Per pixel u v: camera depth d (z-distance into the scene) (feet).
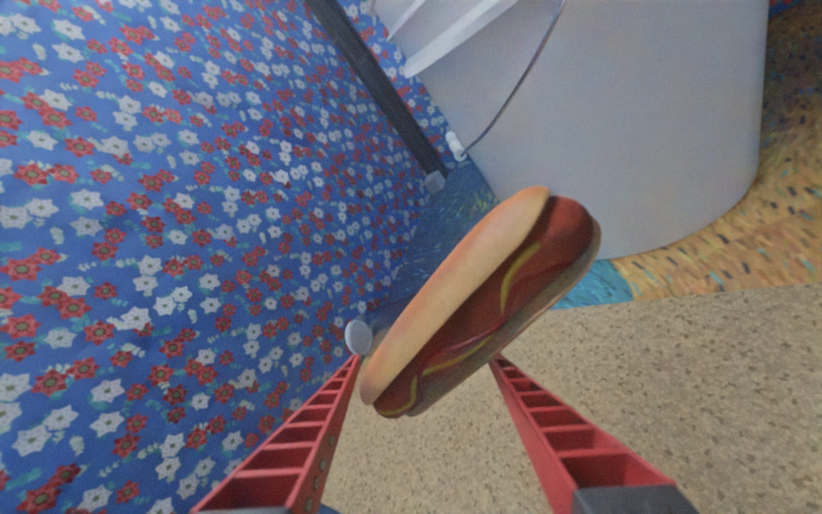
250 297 1.241
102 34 1.058
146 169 1.067
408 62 0.952
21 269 0.806
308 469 0.279
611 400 0.803
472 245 0.344
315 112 1.750
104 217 0.955
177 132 1.170
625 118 0.749
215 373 1.089
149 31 1.175
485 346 0.435
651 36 0.641
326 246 1.595
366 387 0.501
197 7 1.346
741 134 0.828
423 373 0.450
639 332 0.873
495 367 0.464
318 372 1.398
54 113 0.921
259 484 0.277
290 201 1.488
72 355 0.841
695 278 0.892
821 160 0.904
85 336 0.867
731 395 0.676
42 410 0.781
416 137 2.346
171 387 0.987
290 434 0.346
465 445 0.953
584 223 0.309
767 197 0.924
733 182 0.902
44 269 0.837
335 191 1.732
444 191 2.421
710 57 0.682
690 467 0.640
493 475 0.850
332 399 0.414
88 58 1.013
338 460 1.215
